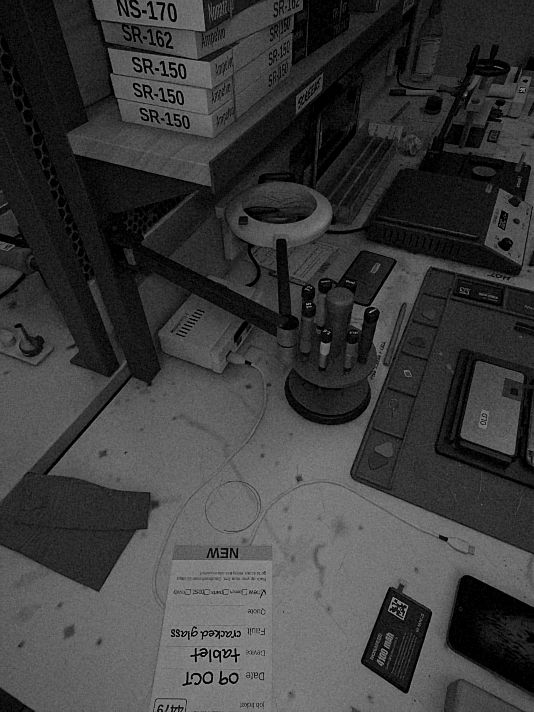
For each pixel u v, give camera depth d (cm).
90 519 50.9
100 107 42.8
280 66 45.9
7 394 63.2
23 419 60.4
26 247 70.8
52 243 48.4
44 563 48.0
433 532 49.4
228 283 71.8
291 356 41.0
